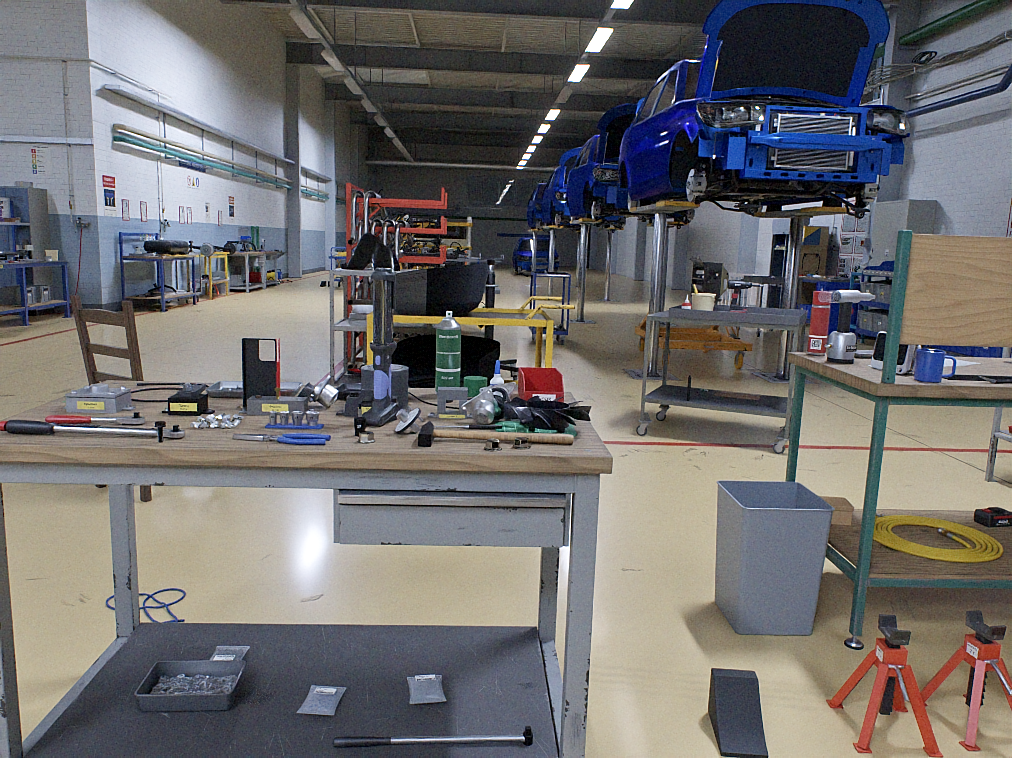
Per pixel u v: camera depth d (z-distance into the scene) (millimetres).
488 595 2880
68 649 2414
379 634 2285
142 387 2119
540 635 2323
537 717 1911
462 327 11759
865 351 3063
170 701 1873
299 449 1559
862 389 2510
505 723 1883
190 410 1811
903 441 5492
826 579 3124
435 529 1614
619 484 4277
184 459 1546
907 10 11697
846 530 2942
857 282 12759
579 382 7403
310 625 2324
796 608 2632
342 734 1820
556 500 1596
